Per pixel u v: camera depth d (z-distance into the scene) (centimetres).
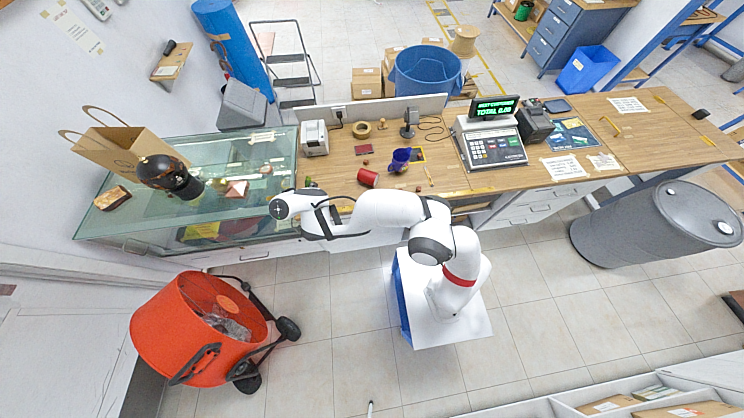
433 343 97.3
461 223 191.7
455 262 61.5
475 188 116.8
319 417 138.8
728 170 217.7
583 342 159.7
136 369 129.5
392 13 410.2
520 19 352.7
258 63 245.7
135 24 146.5
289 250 164.5
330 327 162.8
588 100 153.0
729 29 334.7
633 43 252.1
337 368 151.0
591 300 173.4
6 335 86.6
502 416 131.1
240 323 154.2
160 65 158.6
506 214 157.0
